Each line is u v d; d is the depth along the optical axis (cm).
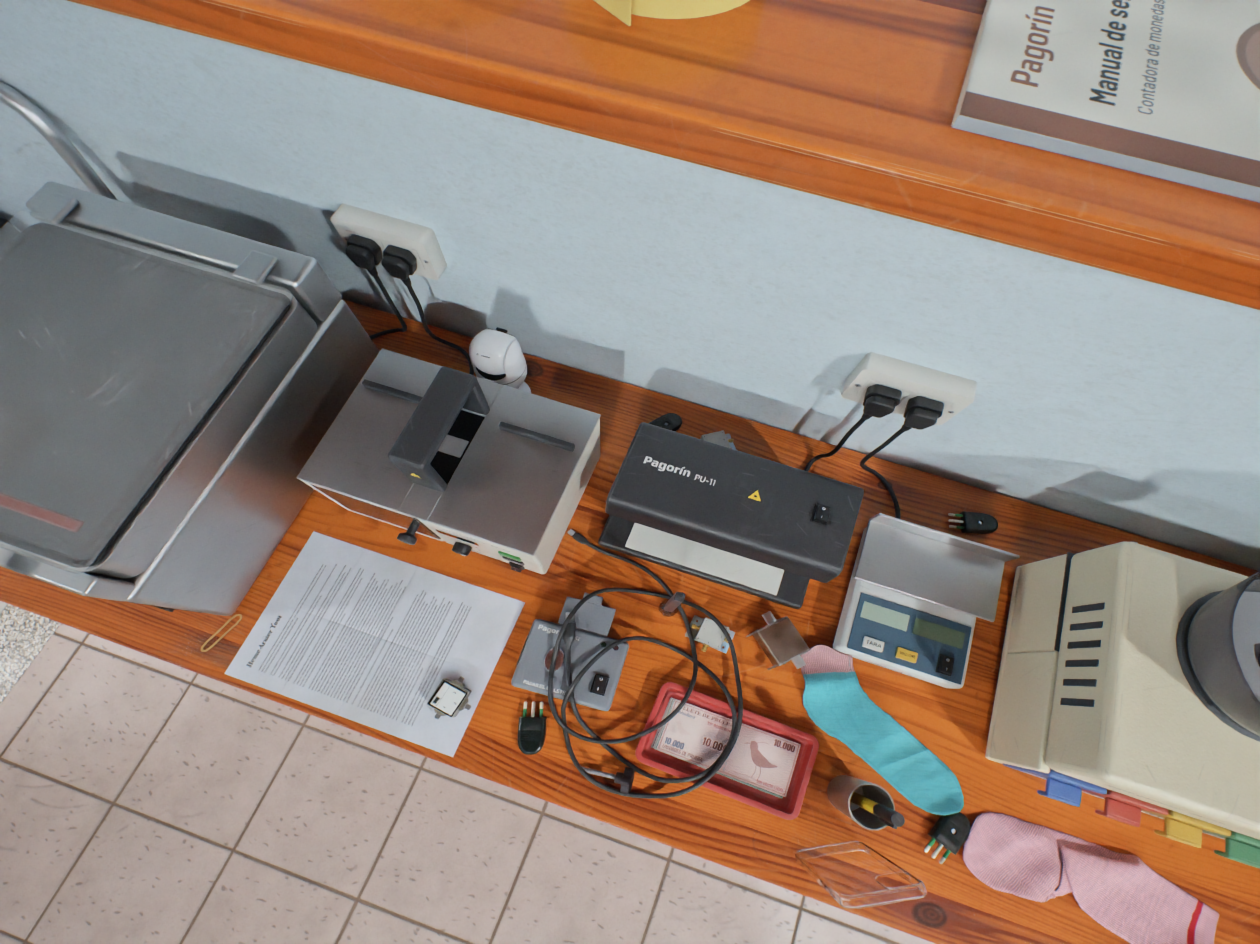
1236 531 75.4
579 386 89.5
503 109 25.3
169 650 74.3
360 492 66.9
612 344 81.6
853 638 73.0
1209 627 58.7
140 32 56.1
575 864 134.8
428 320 92.6
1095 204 21.8
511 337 74.6
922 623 73.7
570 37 24.4
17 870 131.6
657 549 78.3
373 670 74.0
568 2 25.2
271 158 67.5
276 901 130.8
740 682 73.0
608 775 69.4
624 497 68.6
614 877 134.1
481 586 78.2
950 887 67.3
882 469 85.8
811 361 70.6
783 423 87.0
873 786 66.1
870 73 24.1
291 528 80.4
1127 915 66.4
